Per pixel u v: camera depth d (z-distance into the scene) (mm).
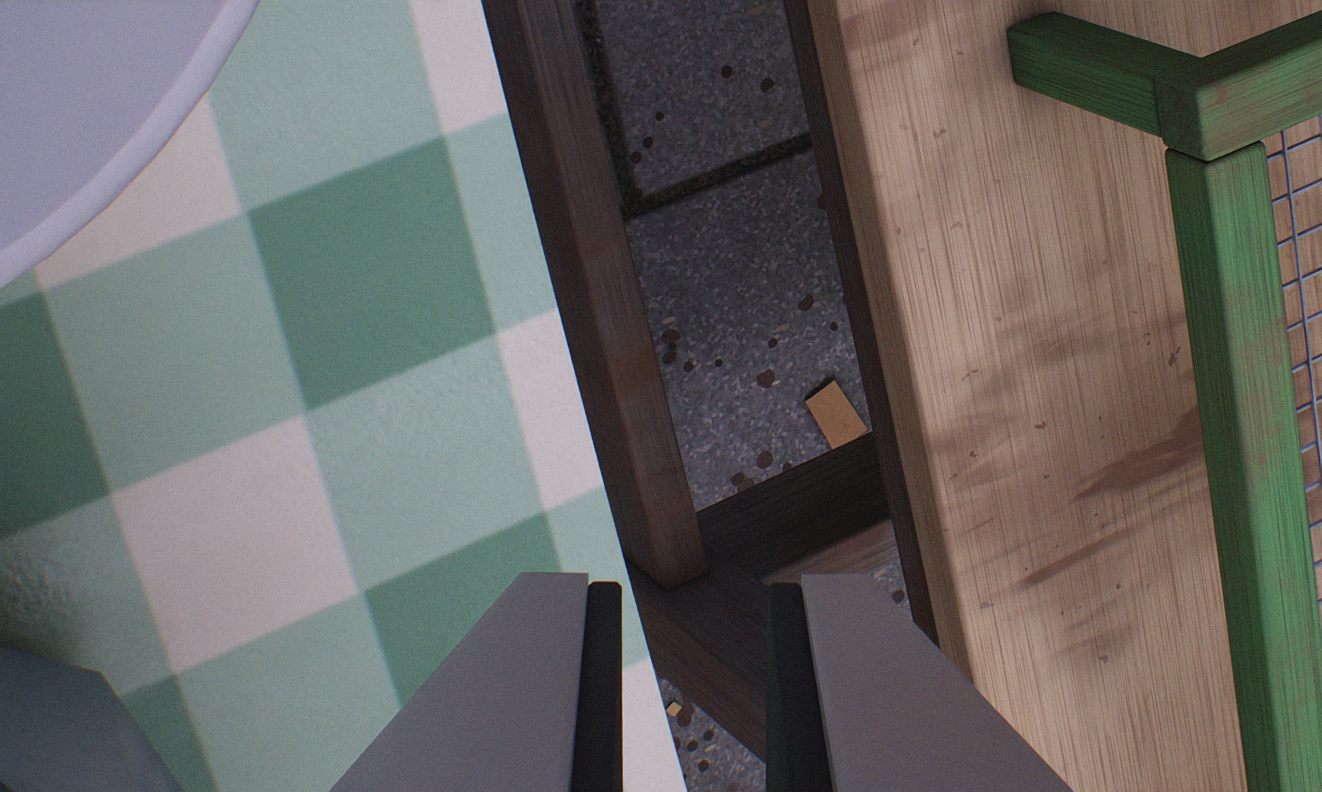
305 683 289
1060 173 662
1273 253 600
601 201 922
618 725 139
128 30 160
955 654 691
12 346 261
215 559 279
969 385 662
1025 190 657
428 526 293
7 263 149
